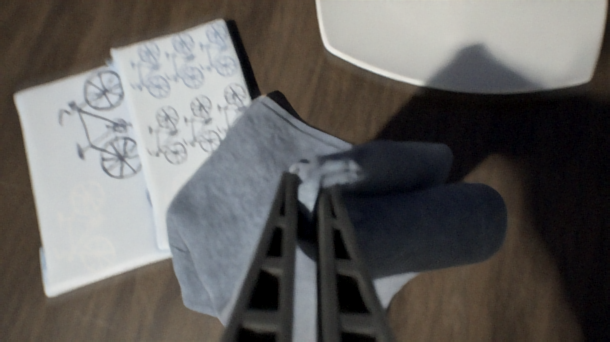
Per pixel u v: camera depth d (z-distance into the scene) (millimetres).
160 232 333
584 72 352
